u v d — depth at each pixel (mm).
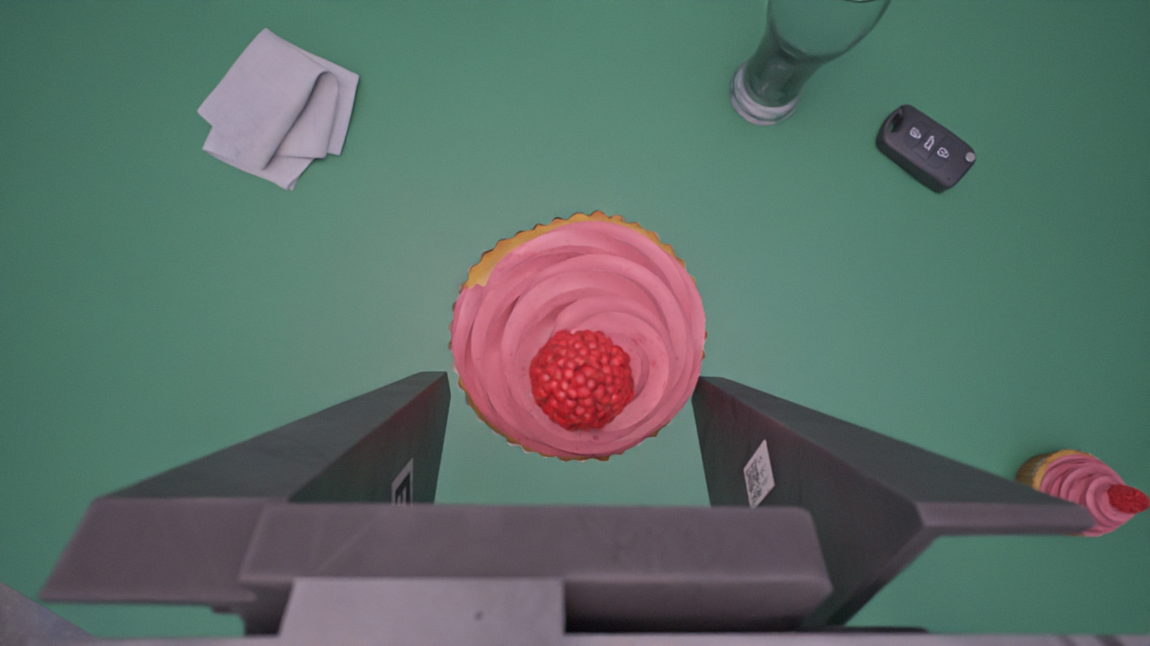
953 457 505
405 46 524
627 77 526
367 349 502
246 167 511
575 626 62
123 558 57
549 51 526
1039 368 513
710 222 517
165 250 505
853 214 520
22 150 509
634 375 121
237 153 503
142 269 504
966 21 536
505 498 495
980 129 529
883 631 75
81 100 514
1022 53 535
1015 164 527
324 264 507
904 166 518
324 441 84
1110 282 520
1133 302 519
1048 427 509
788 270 515
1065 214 524
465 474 496
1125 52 537
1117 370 514
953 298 516
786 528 57
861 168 524
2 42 516
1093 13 539
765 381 507
